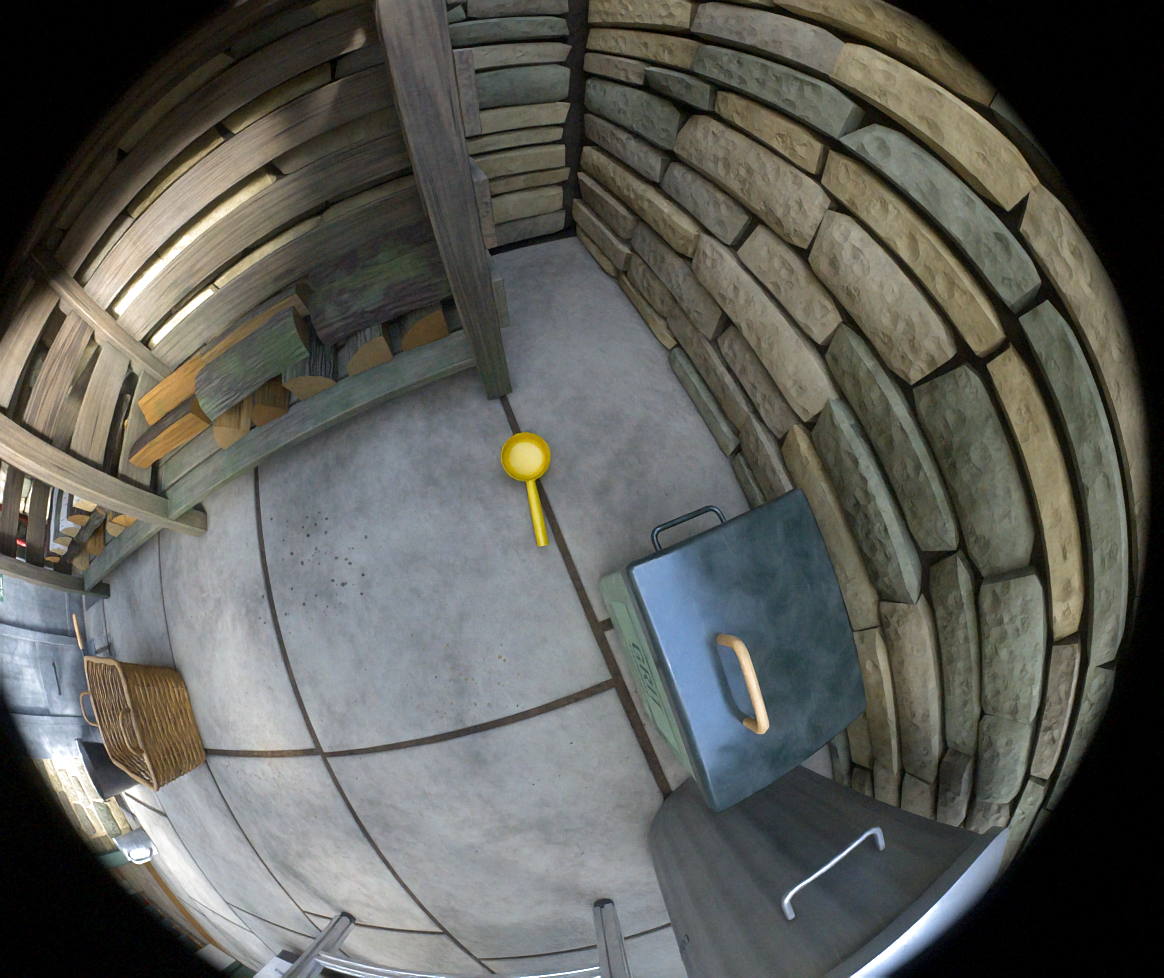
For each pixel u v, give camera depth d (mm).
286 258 485
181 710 381
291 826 362
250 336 400
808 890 103
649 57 233
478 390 655
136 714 232
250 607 518
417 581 549
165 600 500
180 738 329
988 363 122
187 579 523
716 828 284
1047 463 76
